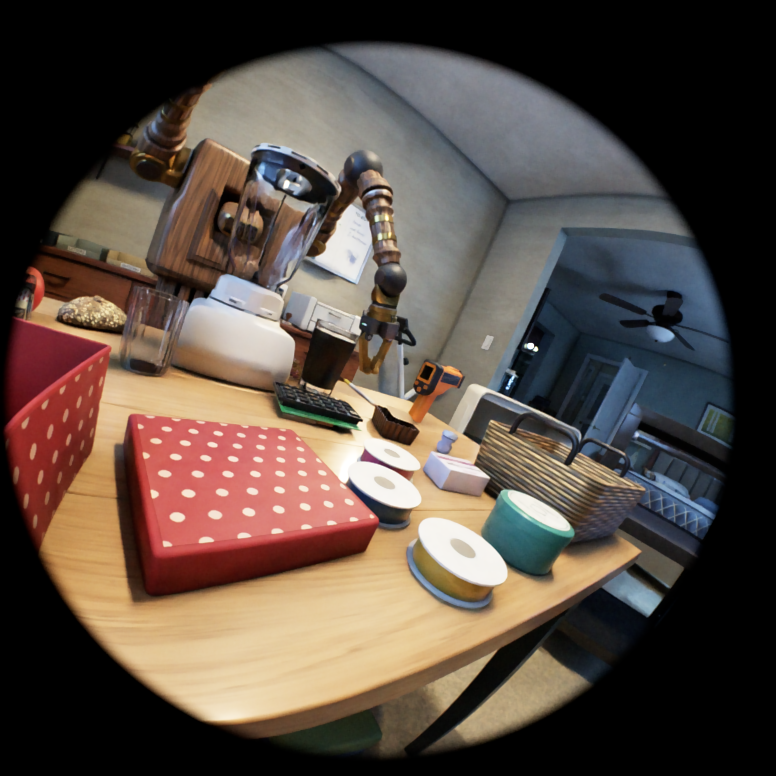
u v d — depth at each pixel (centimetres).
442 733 57.8
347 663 14.2
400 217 215.4
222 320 44.4
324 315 172.7
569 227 206.9
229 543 15.1
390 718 72.6
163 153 59.9
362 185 67.1
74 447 16.1
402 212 214.6
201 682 10.6
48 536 12.9
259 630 14.1
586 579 31.4
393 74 160.4
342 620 16.6
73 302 43.2
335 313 175.4
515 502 30.9
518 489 42.6
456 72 141.2
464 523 34.1
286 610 15.8
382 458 36.3
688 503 274.1
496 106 157.0
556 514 32.2
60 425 13.2
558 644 121.7
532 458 41.6
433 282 249.5
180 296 76.6
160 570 13.0
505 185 234.7
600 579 33.0
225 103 141.5
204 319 43.2
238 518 17.1
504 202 252.3
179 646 11.7
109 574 13.1
